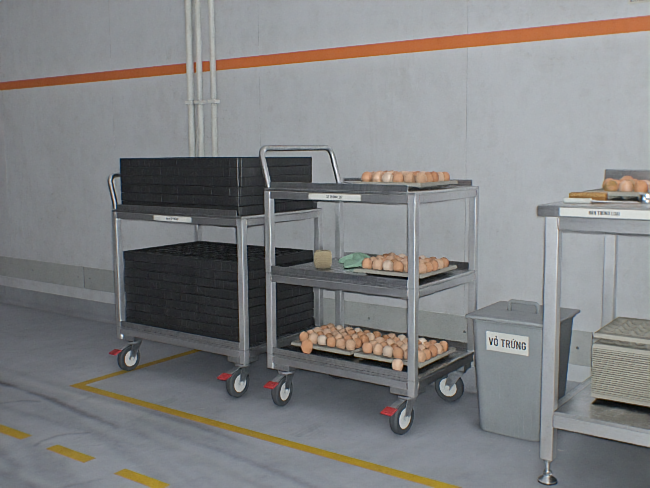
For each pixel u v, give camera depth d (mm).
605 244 2860
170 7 4252
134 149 4542
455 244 3377
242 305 3254
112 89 4603
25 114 5142
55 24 4859
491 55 3193
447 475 2522
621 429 2294
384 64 3495
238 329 3318
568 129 3037
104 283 4821
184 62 4231
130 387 3492
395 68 3464
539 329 2719
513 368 2800
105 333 4536
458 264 3240
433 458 2661
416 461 2637
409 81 3429
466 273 3109
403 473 2539
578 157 3025
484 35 3201
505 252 3244
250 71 3962
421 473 2539
